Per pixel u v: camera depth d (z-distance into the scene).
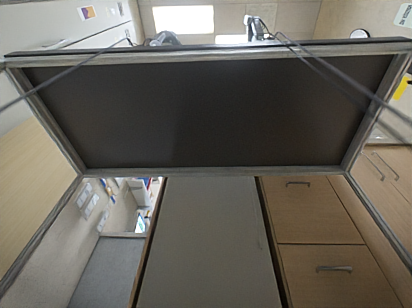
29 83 0.563
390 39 0.484
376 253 0.580
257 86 0.560
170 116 0.629
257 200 0.739
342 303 0.491
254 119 0.629
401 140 0.153
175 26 2.704
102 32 1.195
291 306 0.497
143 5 2.560
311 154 0.719
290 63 0.518
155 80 0.555
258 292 0.517
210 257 0.586
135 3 2.488
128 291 1.342
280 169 0.750
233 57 0.478
